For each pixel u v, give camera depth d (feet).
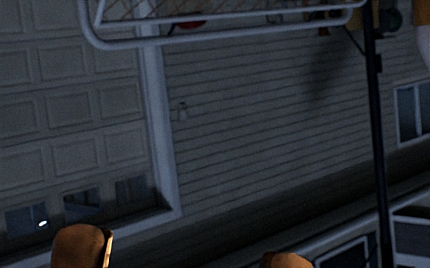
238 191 26.195
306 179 29.084
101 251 0.523
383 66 33.078
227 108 25.721
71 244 0.518
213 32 6.337
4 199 20.338
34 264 20.139
